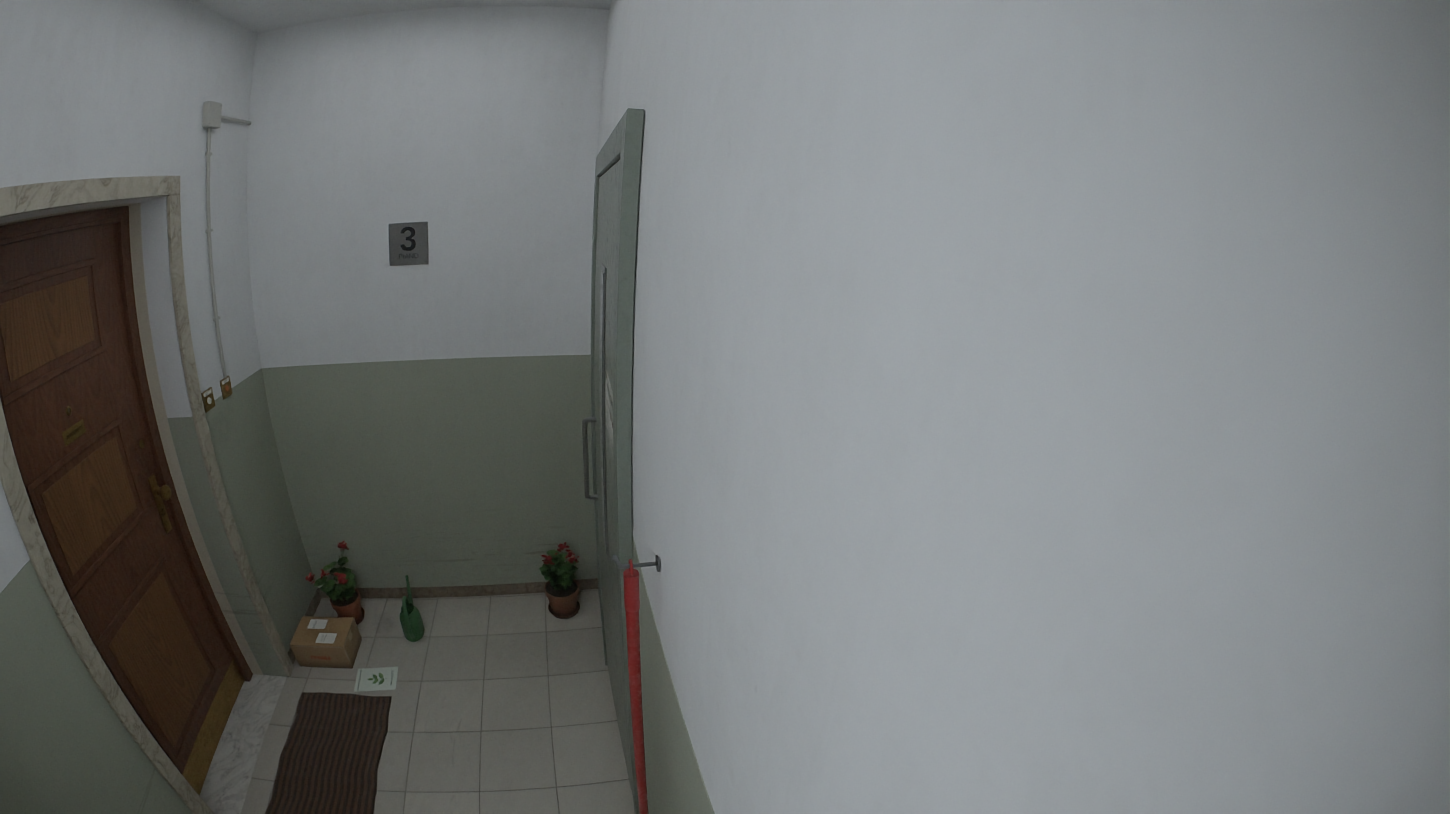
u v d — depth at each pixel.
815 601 0.292
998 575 0.157
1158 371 0.104
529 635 2.448
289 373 1.983
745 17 0.360
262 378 1.933
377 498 2.315
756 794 0.401
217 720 1.392
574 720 2.012
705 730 0.570
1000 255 0.153
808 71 0.270
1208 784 0.077
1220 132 0.078
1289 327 0.071
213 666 1.475
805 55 0.271
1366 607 0.051
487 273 2.154
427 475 2.363
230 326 1.642
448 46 1.753
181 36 0.923
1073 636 0.126
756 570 0.385
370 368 2.114
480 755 1.755
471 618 2.487
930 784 0.182
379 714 1.801
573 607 2.616
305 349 1.980
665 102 0.669
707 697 0.551
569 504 2.643
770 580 0.358
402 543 2.431
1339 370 0.061
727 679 0.471
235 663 1.657
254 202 1.680
